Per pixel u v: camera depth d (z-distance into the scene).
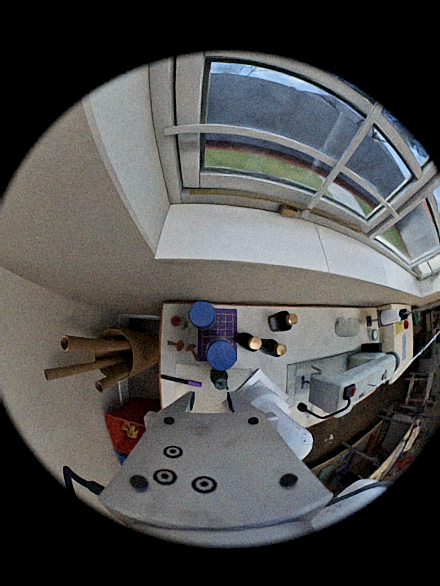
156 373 1.060
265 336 0.484
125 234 0.145
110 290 0.376
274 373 0.455
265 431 0.052
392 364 0.275
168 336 0.448
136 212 0.121
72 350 0.239
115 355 0.788
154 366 1.073
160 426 0.051
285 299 0.473
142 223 0.140
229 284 0.337
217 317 0.479
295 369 0.463
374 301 0.493
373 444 0.727
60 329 0.396
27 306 0.191
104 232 0.131
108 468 0.290
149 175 0.121
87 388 0.509
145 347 0.791
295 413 0.419
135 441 0.621
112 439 0.477
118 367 0.740
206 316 0.263
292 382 0.450
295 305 0.574
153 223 0.170
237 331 0.478
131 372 0.600
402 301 0.488
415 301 0.485
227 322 0.479
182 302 0.481
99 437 0.415
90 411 0.457
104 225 0.119
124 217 0.117
